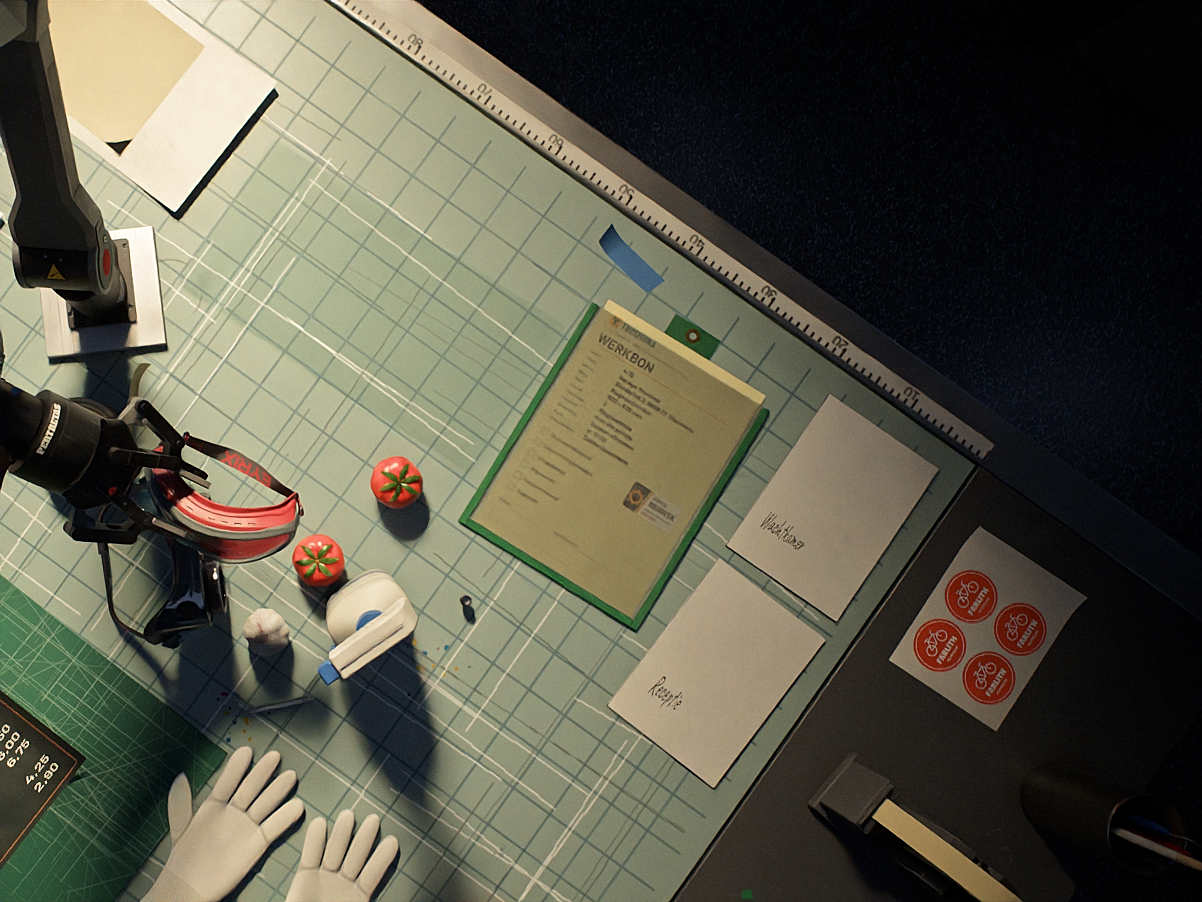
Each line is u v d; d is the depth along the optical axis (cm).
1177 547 89.5
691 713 88.7
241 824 88.0
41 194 69.5
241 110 90.1
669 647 88.9
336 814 88.7
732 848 88.6
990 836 88.6
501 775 88.8
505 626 89.3
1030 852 88.6
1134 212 181.3
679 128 181.8
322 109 90.8
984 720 88.9
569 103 182.0
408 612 67.7
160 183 90.2
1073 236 181.2
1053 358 180.4
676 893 89.1
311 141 90.7
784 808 88.7
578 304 90.2
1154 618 89.3
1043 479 89.7
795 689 89.1
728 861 88.6
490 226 90.5
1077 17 182.5
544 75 182.2
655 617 89.3
